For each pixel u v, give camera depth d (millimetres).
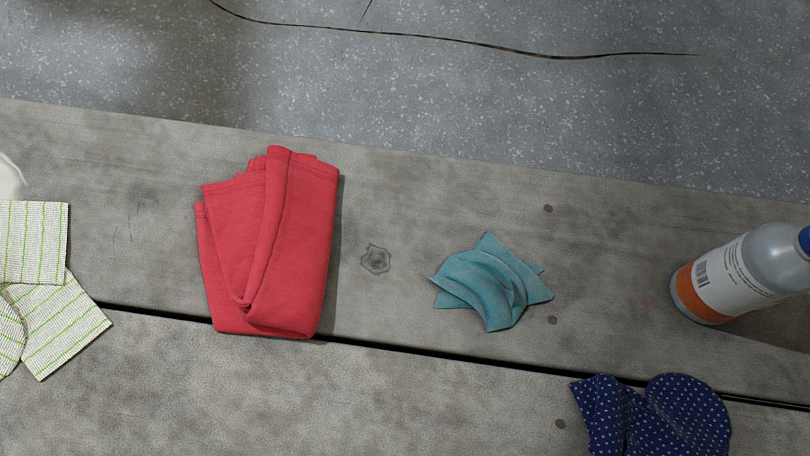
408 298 881
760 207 919
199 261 898
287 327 839
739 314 824
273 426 830
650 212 918
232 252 878
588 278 889
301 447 822
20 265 888
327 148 950
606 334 865
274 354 859
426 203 923
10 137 958
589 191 928
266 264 855
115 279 891
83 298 879
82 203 925
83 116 968
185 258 899
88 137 957
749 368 850
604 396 813
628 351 858
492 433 827
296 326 839
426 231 910
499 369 852
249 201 898
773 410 834
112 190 931
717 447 812
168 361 856
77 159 946
